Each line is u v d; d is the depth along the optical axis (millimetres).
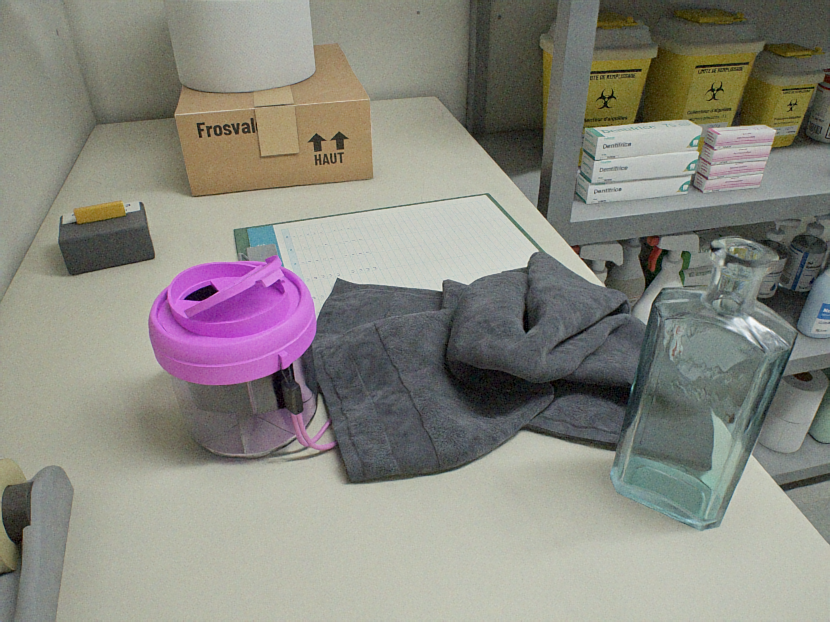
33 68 818
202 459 464
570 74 817
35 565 353
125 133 1041
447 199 812
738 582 379
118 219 688
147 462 462
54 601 363
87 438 482
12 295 646
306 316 432
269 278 398
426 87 1195
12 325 603
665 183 1000
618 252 1085
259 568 391
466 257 690
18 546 375
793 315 1366
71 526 416
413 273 664
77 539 408
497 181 865
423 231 739
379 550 401
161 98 1100
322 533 412
